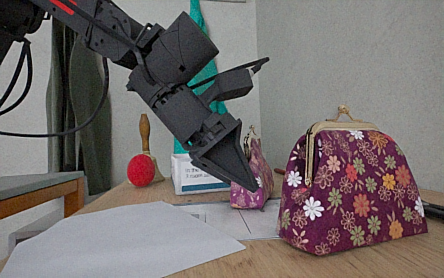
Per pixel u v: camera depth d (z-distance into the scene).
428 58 0.401
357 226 0.190
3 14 0.416
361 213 0.193
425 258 0.176
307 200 0.185
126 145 1.089
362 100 0.534
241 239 0.209
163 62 0.293
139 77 0.304
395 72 0.456
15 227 1.012
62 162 1.005
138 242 0.212
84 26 0.338
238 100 1.184
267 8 1.058
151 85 0.302
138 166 0.491
